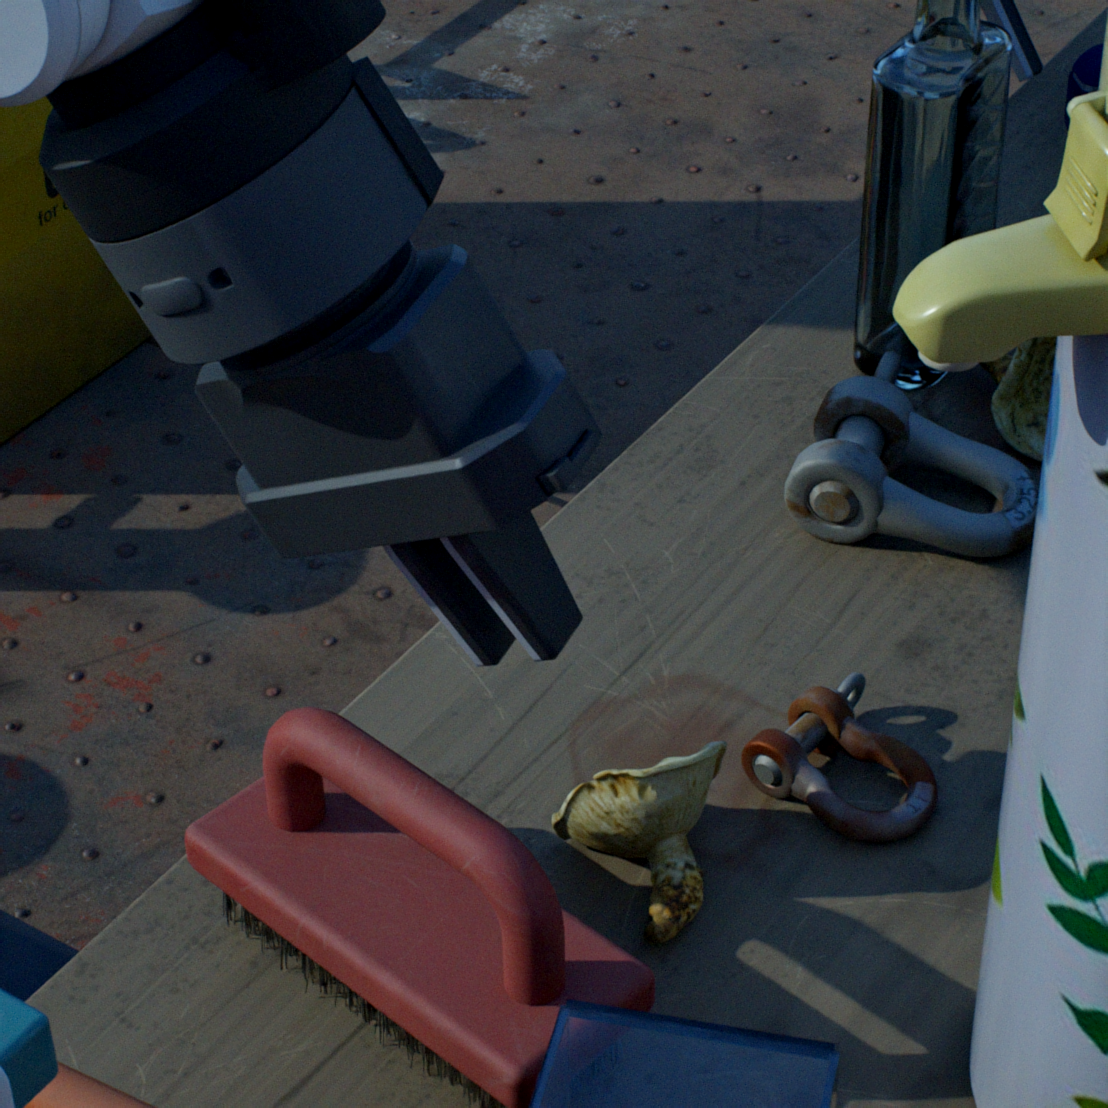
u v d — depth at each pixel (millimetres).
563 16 3226
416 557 793
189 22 696
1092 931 677
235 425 777
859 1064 796
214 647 2306
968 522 973
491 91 3081
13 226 2453
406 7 3257
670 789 830
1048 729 666
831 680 934
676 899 831
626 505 1017
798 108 3032
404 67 3133
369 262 721
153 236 710
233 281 712
